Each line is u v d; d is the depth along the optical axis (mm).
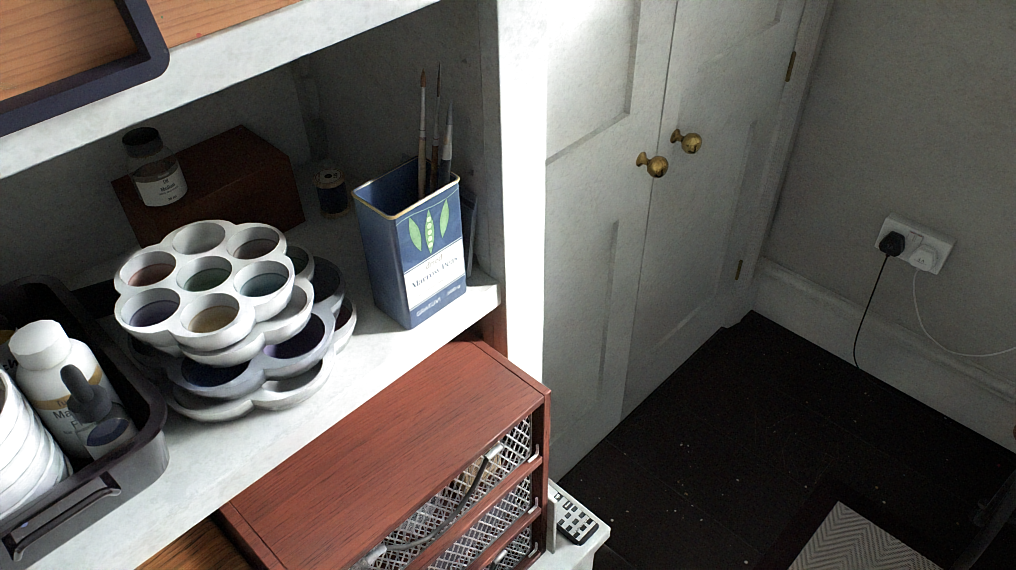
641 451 1796
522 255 679
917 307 1785
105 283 643
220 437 566
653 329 1708
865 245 1800
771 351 2020
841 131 1696
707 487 1721
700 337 1985
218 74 392
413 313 632
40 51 331
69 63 341
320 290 641
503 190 612
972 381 1762
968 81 1457
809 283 1963
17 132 336
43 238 667
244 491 615
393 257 587
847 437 1813
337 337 607
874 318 1870
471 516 701
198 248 611
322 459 636
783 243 1969
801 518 1654
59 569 492
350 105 742
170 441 564
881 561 1578
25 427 467
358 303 669
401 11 458
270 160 699
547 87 1020
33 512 455
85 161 662
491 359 714
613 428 1829
